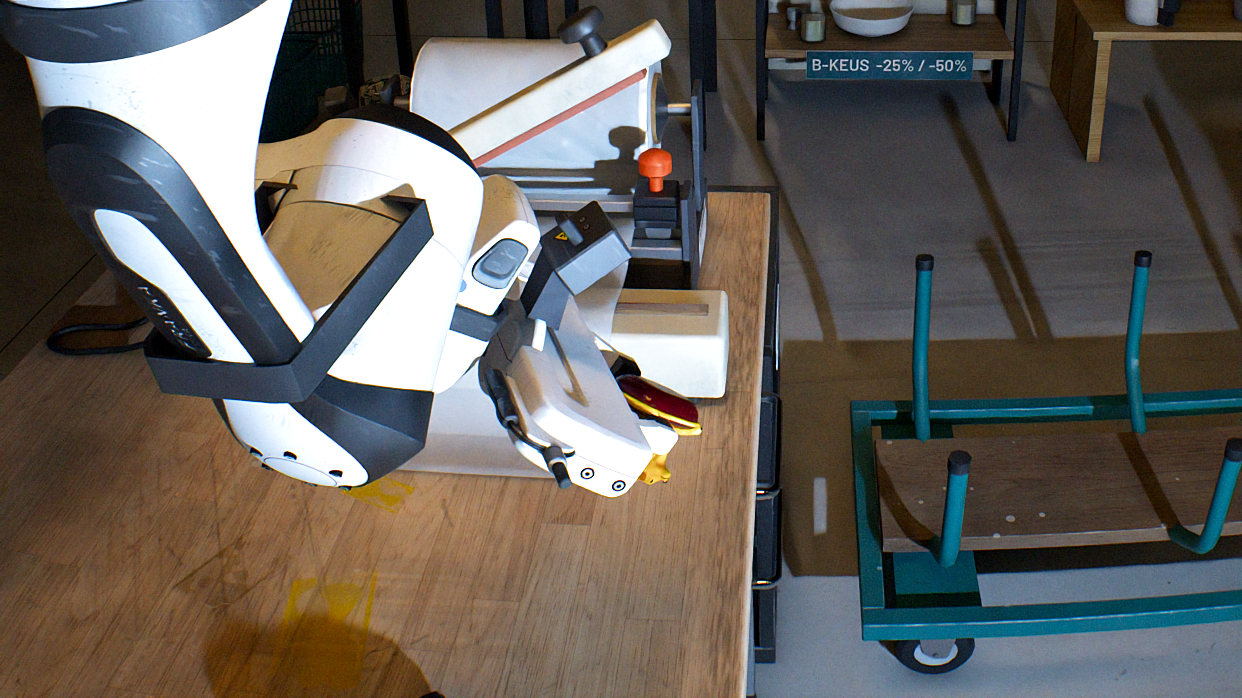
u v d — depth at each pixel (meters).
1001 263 2.933
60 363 1.012
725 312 1.051
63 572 0.760
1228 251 2.974
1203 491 1.806
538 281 0.668
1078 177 3.390
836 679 1.697
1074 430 2.298
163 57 0.341
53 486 0.849
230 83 0.364
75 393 0.971
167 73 0.344
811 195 3.276
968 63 3.535
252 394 0.422
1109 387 2.434
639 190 1.135
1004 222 3.136
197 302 0.389
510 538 0.855
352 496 0.884
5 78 3.889
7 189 3.087
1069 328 2.653
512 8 4.756
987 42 3.596
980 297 2.783
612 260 0.665
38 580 0.747
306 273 0.483
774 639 1.706
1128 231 3.085
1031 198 3.267
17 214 2.953
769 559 1.648
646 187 1.142
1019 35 3.514
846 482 2.154
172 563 0.788
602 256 0.661
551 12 4.716
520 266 0.628
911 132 3.682
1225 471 1.517
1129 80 4.105
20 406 0.942
